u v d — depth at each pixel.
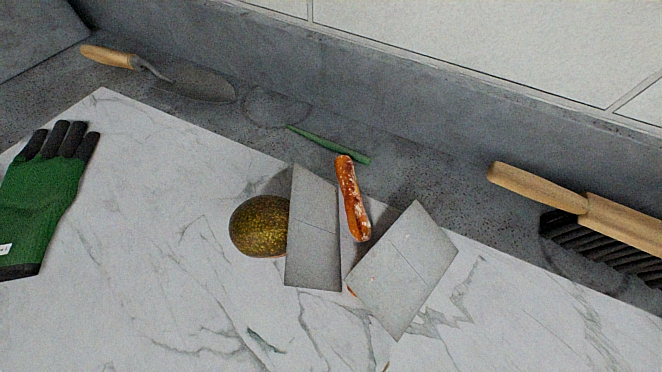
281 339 0.251
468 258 0.306
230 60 0.429
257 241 0.235
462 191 0.358
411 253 0.285
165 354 0.239
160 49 0.487
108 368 0.230
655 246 0.254
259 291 0.273
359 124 0.416
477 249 0.312
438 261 0.295
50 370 0.227
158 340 0.244
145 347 0.240
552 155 0.319
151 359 0.236
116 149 0.360
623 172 0.297
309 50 0.346
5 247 0.262
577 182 0.334
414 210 0.302
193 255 0.289
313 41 0.332
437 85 0.309
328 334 0.255
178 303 0.262
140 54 0.481
